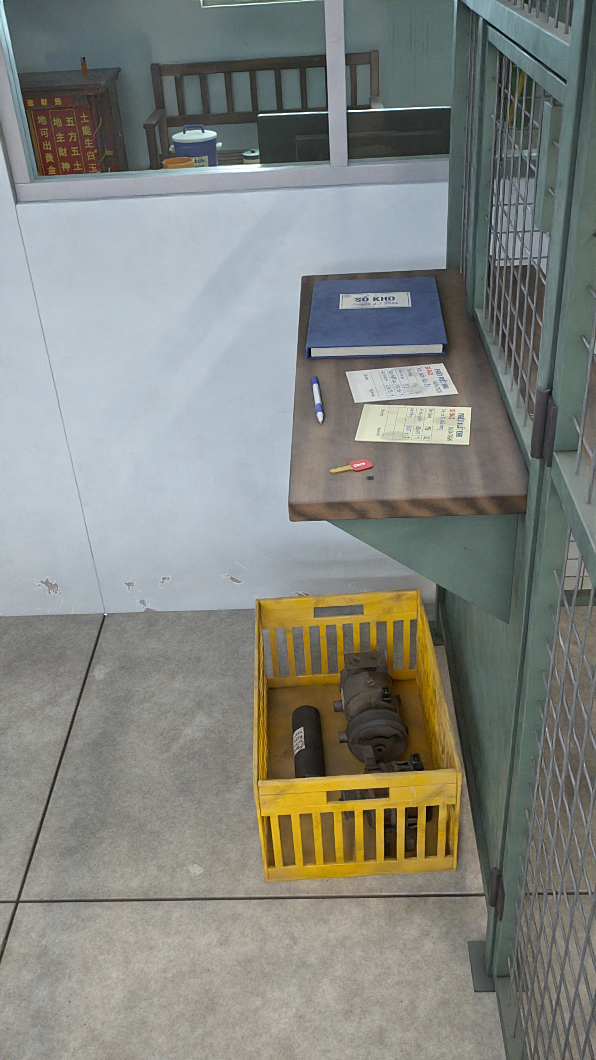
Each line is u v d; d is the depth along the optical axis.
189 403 2.106
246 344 2.024
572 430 0.955
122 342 2.027
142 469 2.206
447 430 1.234
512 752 1.270
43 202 1.872
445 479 1.134
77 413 2.127
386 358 1.440
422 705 2.068
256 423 2.131
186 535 2.309
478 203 1.442
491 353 1.372
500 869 1.412
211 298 1.968
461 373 1.380
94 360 2.053
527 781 1.250
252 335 2.012
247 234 1.891
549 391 0.961
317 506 1.114
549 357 0.949
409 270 1.925
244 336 2.014
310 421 1.280
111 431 2.151
